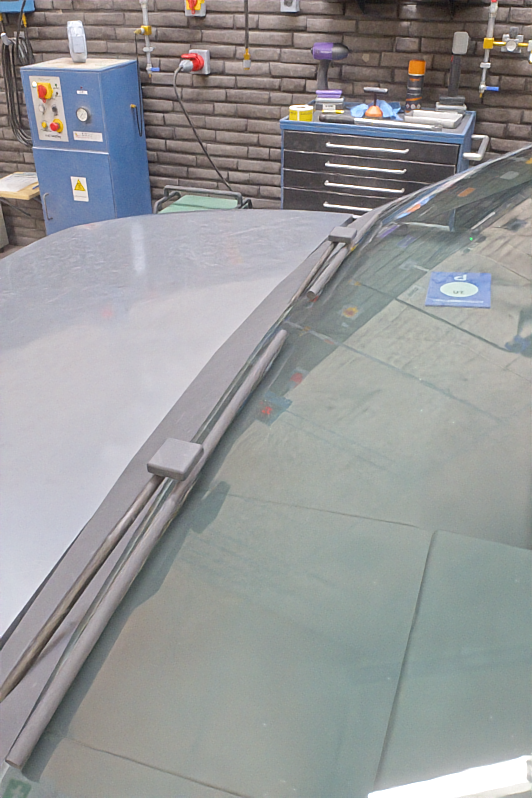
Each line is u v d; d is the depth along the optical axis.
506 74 2.688
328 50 2.675
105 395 0.930
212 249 1.458
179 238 1.577
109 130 3.029
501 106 2.757
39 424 0.894
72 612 0.560
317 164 2.640
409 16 2.694
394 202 1.480
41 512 0.732
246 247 1.437
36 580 0.647
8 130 3.615
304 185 2.703
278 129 3.123
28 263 1.708
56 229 3.377
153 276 1.357
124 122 3.131
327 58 2.702
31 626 0.575
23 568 0.664
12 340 1.192
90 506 0.727
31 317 1.285
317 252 1.276
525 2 2.536
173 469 0.606
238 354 0.895
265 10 2.867
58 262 1.628
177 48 3.080
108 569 0.588
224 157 3.289
